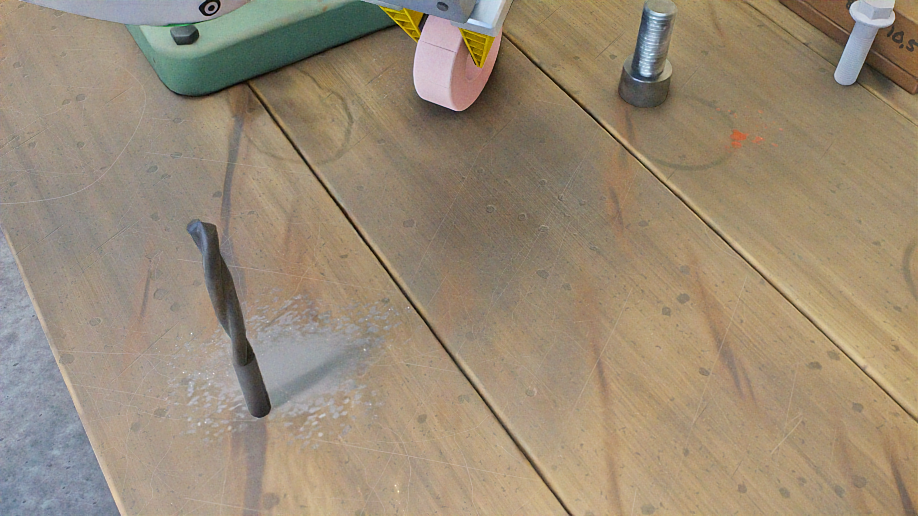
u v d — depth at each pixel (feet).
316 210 1.648
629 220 1.642
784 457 1.344
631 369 1.440
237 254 1.580
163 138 1.765
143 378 1.418
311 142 1.762
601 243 1.606
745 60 1.937
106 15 0.825
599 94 1.860
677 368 1.442
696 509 1.291
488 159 1.737
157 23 0.872
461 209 1.654
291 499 1.293
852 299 1.531
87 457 4.462
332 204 1.658
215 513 1.279
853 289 1.545
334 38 1.920
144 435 1.355
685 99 1.853
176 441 1.350
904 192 1.693
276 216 1.638
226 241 1.599
